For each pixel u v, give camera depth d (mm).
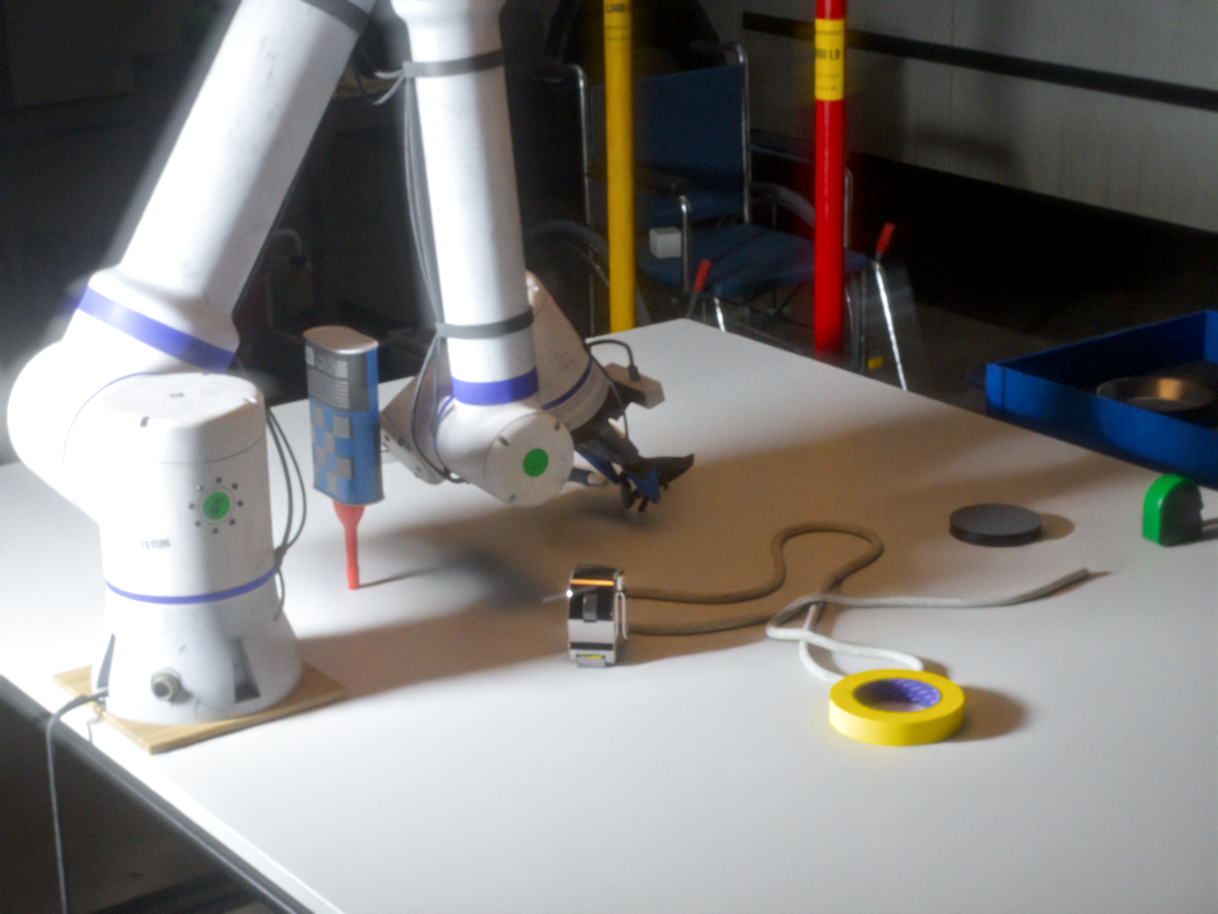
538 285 2660
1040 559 2694
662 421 3186
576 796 2175
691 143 5466
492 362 2499
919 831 2099
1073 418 3235
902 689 2345
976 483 2934
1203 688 2364
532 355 2528
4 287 6539
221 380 2360
